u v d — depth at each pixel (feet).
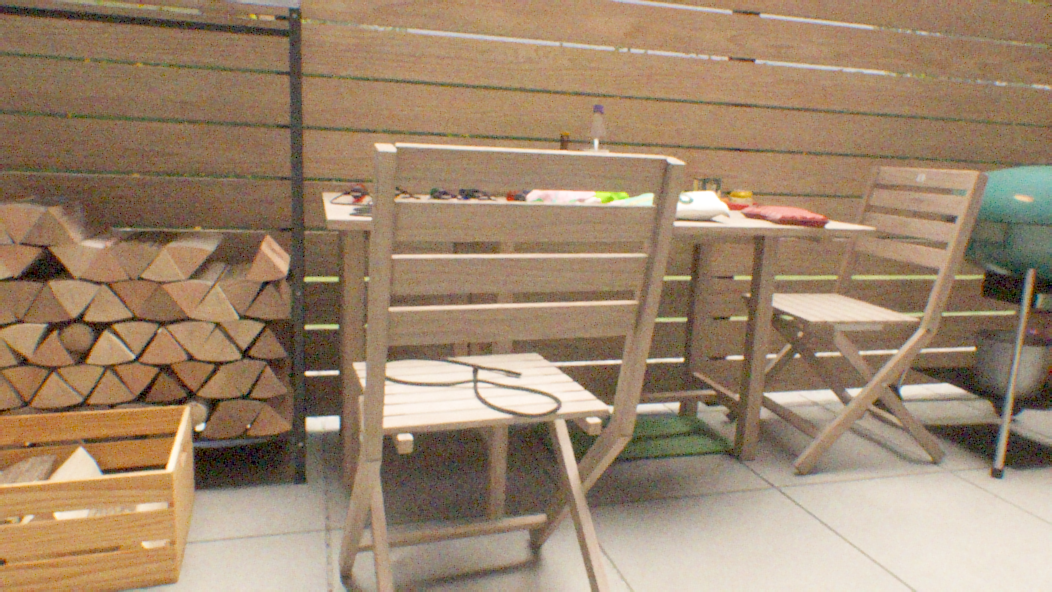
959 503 6.619
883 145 8.856
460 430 7.805
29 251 5.496
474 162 3.282
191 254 5.801
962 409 9.252
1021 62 9.174
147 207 6.804
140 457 5.879
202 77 6.721
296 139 5.867
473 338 3.641
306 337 7.427
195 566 5.111
